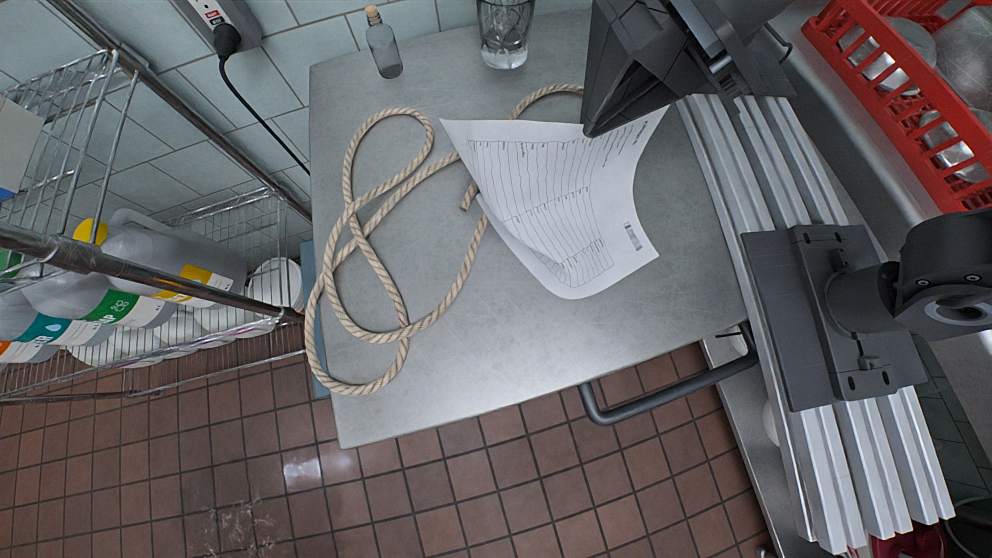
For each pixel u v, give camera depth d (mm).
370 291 342
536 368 317
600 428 1090
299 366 1156
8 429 1032
